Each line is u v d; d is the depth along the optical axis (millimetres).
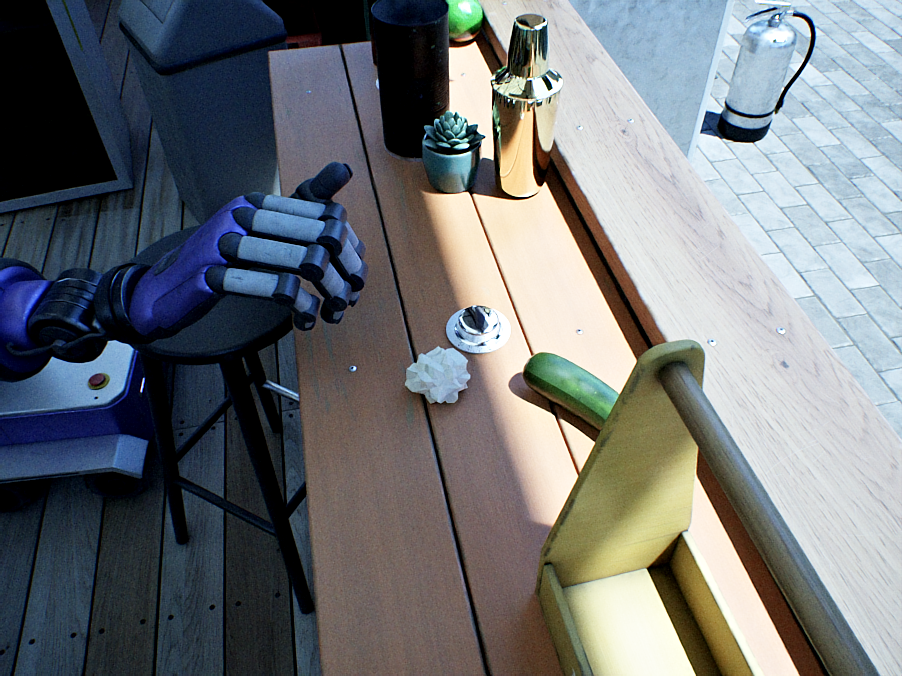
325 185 778
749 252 859
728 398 713
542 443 738
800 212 2522
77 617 1583
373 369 807
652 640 598
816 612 330
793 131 2865
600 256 976
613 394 728
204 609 1593
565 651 563
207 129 2143
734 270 838
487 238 968
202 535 1712
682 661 587
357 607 626
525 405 771
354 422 758
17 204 2525
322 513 687
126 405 1667
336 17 3589
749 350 755
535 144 944
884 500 636
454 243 954
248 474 1823
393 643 606
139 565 1663
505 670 591
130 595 1615
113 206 2572
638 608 616
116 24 3558
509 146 949
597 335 839
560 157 1011
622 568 627
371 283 902
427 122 1039
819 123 2902
